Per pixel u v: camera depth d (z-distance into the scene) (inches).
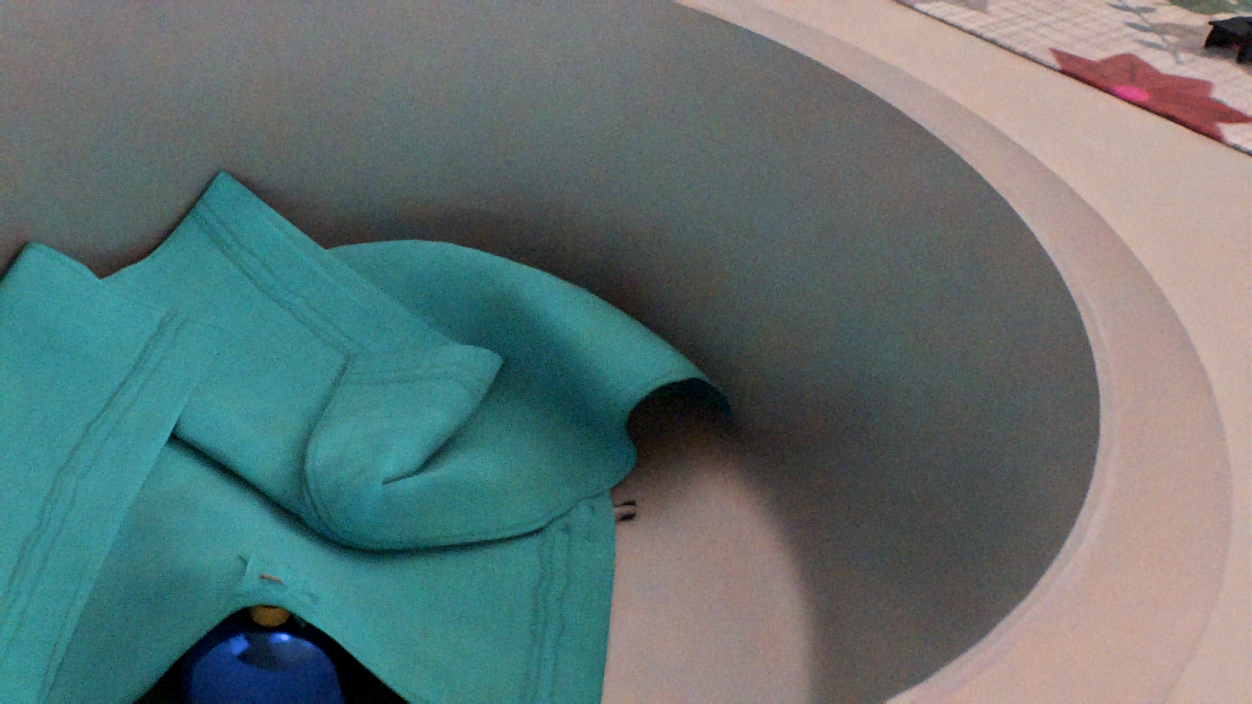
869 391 14.99
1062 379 11.08
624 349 16.91
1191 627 8.23
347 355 19.41
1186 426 9.90
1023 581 9.47
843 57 15.51
